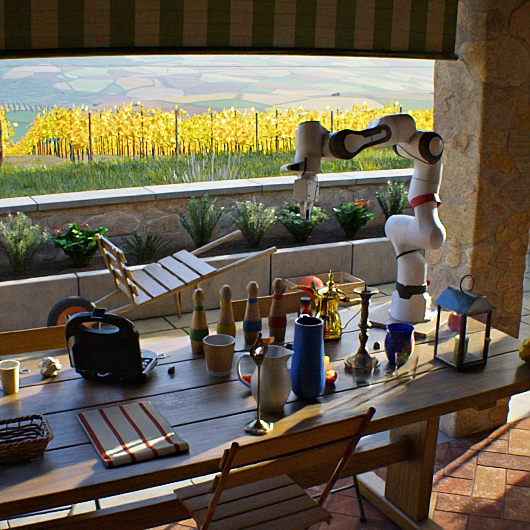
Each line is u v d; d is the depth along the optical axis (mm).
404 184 6644
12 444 1836
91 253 5270
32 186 10282
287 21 2815
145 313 5198
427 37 3116
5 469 1844
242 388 2348
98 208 5477
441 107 3394
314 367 2219
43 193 9720
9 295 4740
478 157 3236
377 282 6018
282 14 2798
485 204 3302
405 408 2214
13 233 4863
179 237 5822
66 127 24878
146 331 4987
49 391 2298
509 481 3202
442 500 3075
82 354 2276
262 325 2893
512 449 3477
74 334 2272
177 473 1891
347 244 5803
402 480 2865
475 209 3288
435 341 2560
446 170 3431
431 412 2235
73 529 2259
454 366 2483
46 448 1957
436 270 3590
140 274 4922
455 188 3395
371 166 11635
